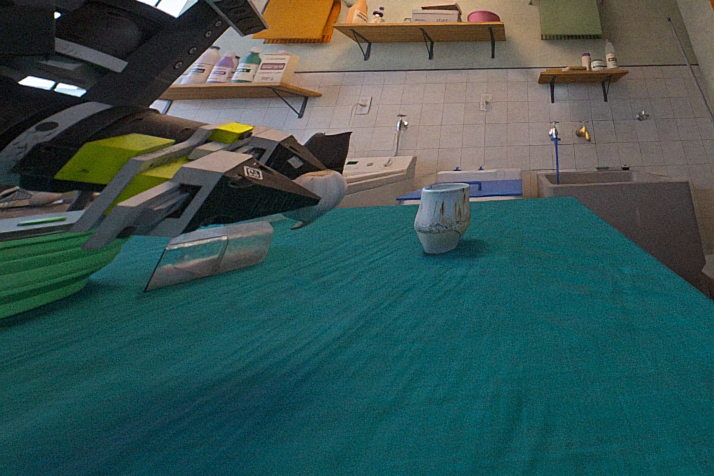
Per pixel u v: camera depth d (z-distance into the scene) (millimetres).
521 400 145
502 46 1754
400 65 1669
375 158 1315
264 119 1496
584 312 220
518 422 133
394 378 162
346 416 139
